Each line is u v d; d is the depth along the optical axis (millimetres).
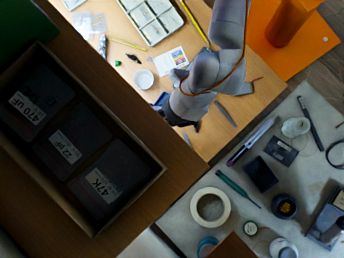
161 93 1302
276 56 2062
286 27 1793
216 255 885
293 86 2062
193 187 1314
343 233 1285
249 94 1307
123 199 539
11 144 539
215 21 876
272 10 2079
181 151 544
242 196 1306
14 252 532
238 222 1301
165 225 1310
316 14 2068
